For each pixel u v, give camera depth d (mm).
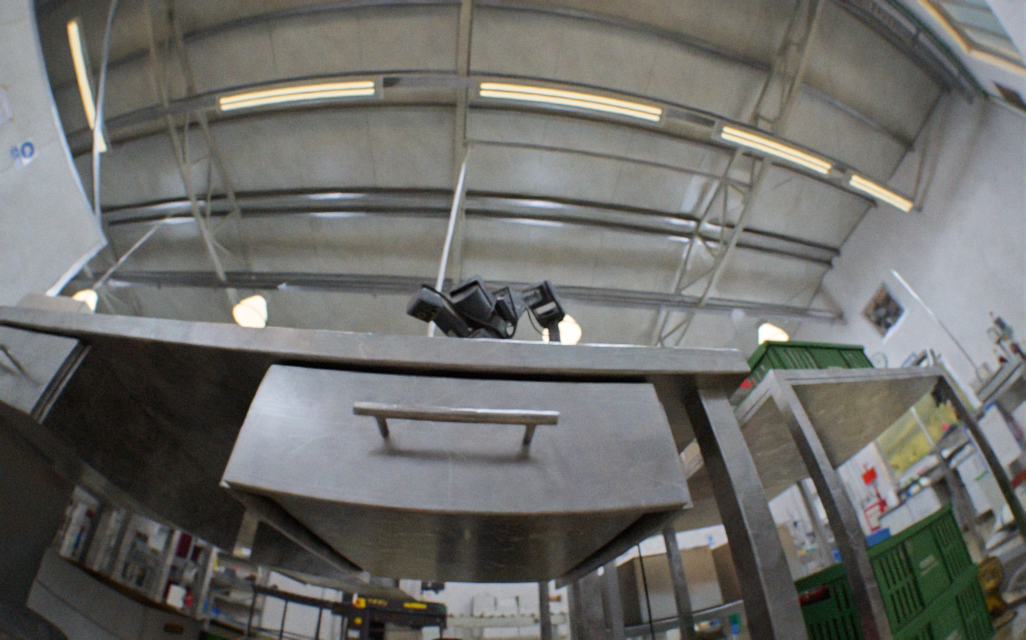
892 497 3166
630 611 909
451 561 493
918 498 2730
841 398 525
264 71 3070
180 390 404
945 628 214
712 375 394
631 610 905
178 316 5486
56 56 1869
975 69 1447
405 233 4951
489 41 3112
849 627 320
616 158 3449
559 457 315
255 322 3812
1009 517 615
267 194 4345
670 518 319
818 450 385
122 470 378
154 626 365
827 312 5016
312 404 325
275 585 2908
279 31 2748
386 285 4495
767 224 4874
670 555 700
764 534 276
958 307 2781
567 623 2598
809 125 3499
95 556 512
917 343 3486
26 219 1044
